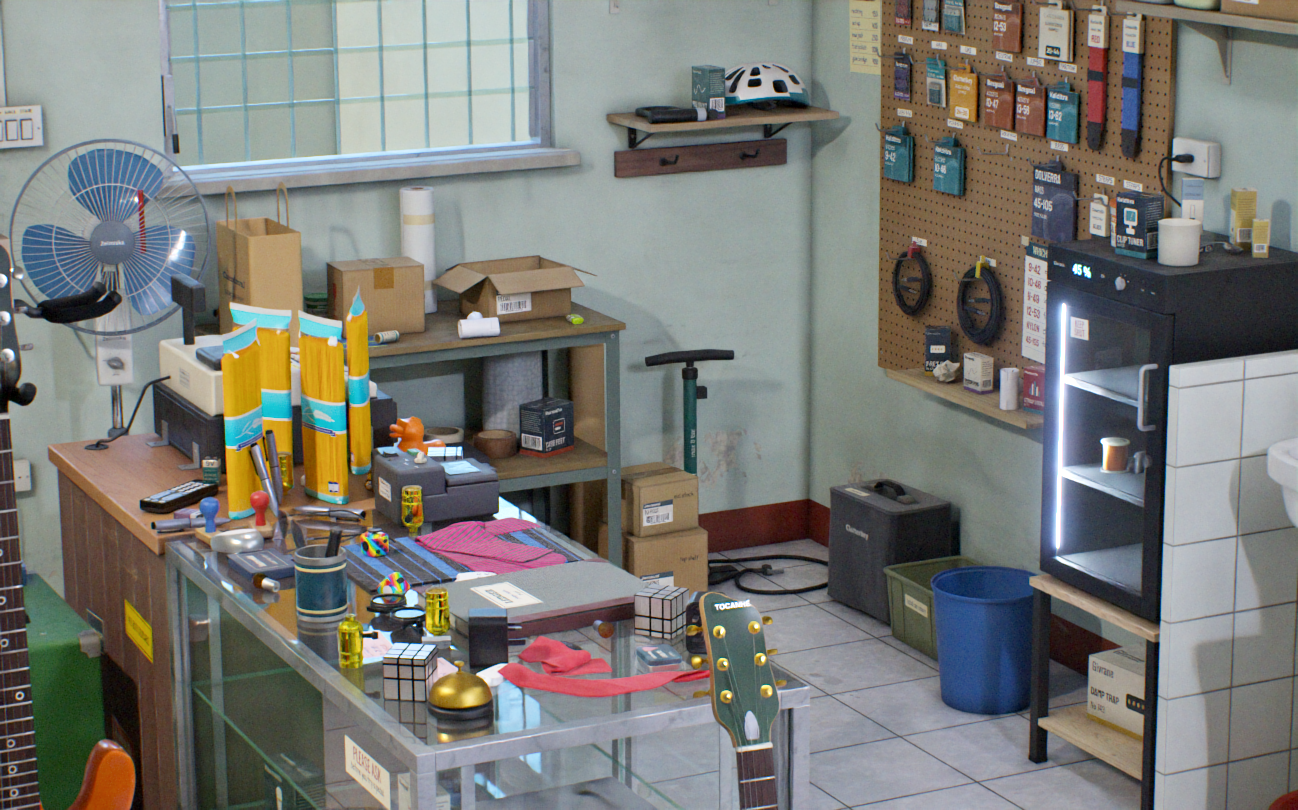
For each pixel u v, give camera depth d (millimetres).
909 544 6724
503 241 6946
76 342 6508
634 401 7203
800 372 7410
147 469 4708
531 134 6989
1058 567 5715
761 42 7160
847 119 7104
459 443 6698
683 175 7136
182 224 6171
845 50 7076
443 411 6966
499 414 6805
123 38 6414
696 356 7033
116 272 6071
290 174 6599
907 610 6593
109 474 4678
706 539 6835
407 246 6697
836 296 7252
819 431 7411
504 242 6948
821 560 7284
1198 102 5802
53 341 6483
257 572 4063
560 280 6621
